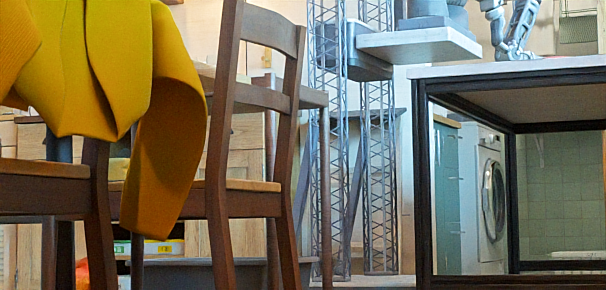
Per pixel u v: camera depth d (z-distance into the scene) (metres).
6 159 1.554
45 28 1.535
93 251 1.757
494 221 5.955
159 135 1.844
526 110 4.037
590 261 4.380
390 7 4.268
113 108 1.636
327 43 3.831
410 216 4.914
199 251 4.809
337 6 3.757
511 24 3.782
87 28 1.646
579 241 6.296
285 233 2.479
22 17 1.360
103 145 1.778
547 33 6.266
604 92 3.546
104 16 1.683
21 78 1.441
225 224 2.179
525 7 3.763
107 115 1.654
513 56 3.695
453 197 5.725
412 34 3.710
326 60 3.833
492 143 6.141
